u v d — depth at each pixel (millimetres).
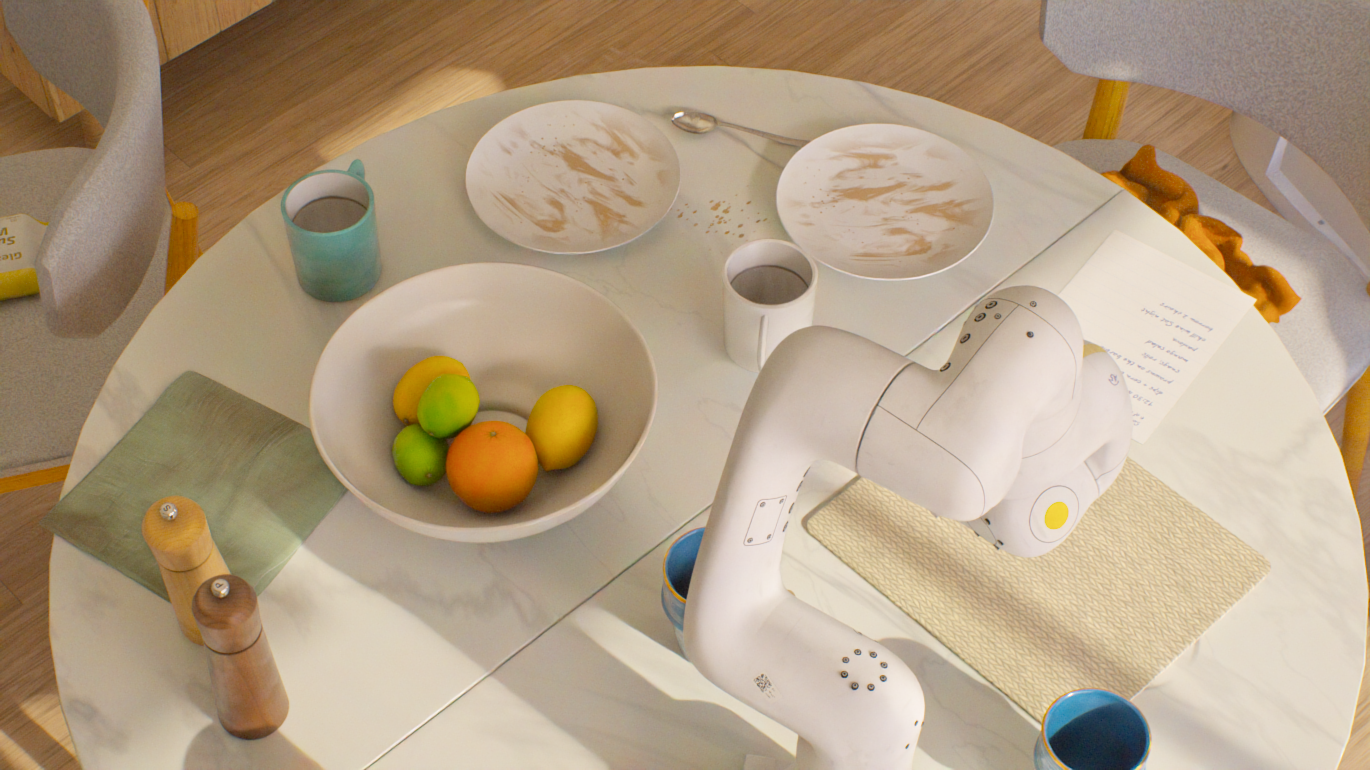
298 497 1939
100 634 1859
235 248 2130
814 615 1522
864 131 2207
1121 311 2080
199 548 1738
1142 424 1997
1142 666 1835
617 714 1812
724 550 1490
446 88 3350
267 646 1740
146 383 2027
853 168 2189
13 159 2599
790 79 2275
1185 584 1886
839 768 1515
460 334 2005
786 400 1430
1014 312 1428
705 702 1819
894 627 1864
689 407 2010
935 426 1392
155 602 1879
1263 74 2413
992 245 2133
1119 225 2149
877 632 1861
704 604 1511
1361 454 2739
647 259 2121
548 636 1858
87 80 2421
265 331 2065
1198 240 2438
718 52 3400
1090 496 1638
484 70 3375
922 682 1831
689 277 2107
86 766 1782
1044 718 1689
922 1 3472
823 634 1507
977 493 1391
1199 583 1886
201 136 3287
